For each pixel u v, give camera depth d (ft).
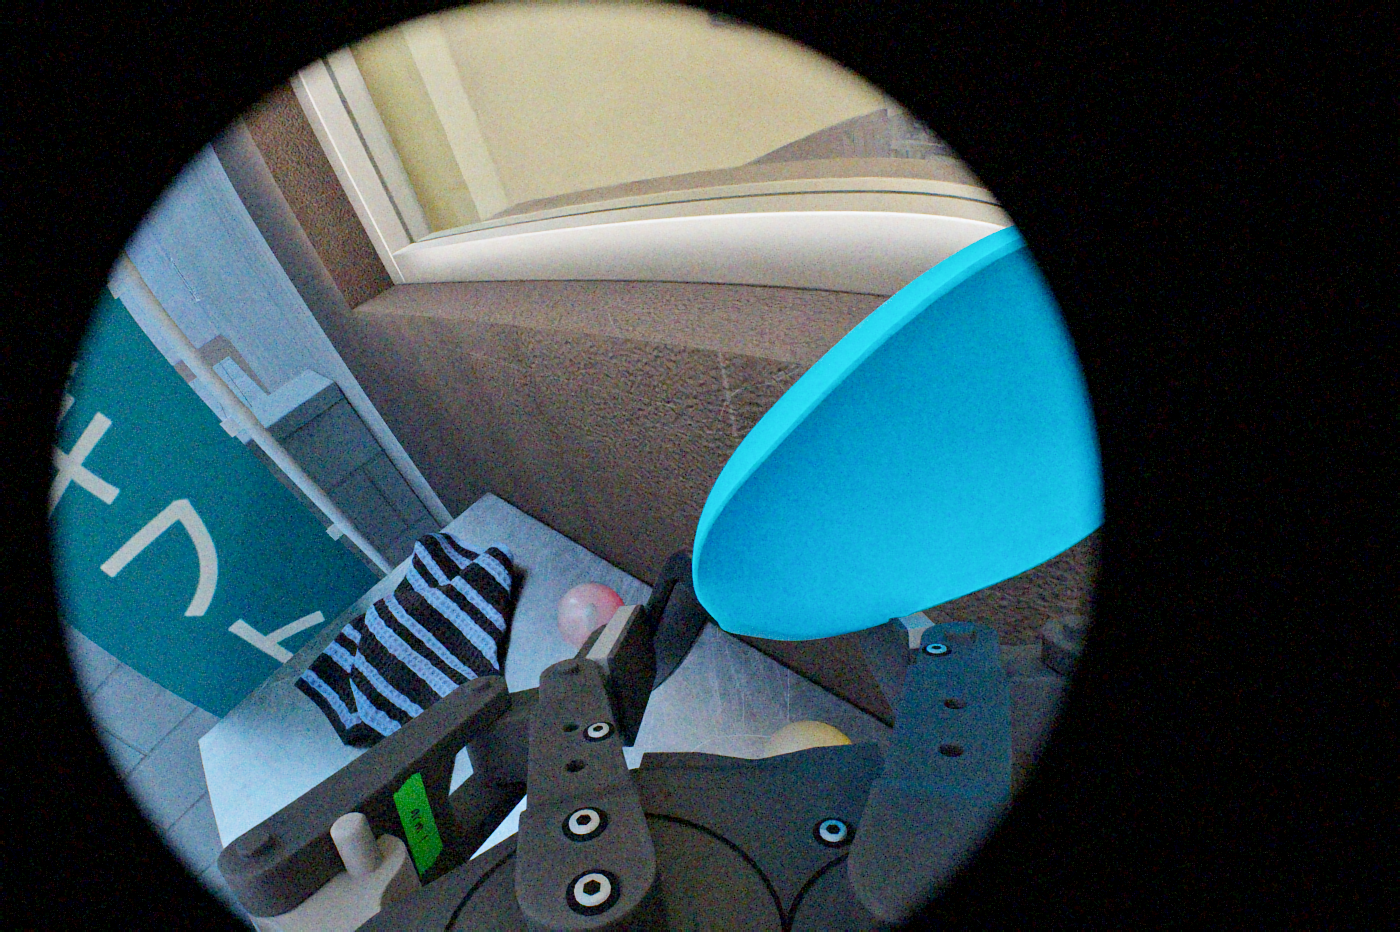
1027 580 0.463
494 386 1.175
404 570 1.668
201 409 1.774
